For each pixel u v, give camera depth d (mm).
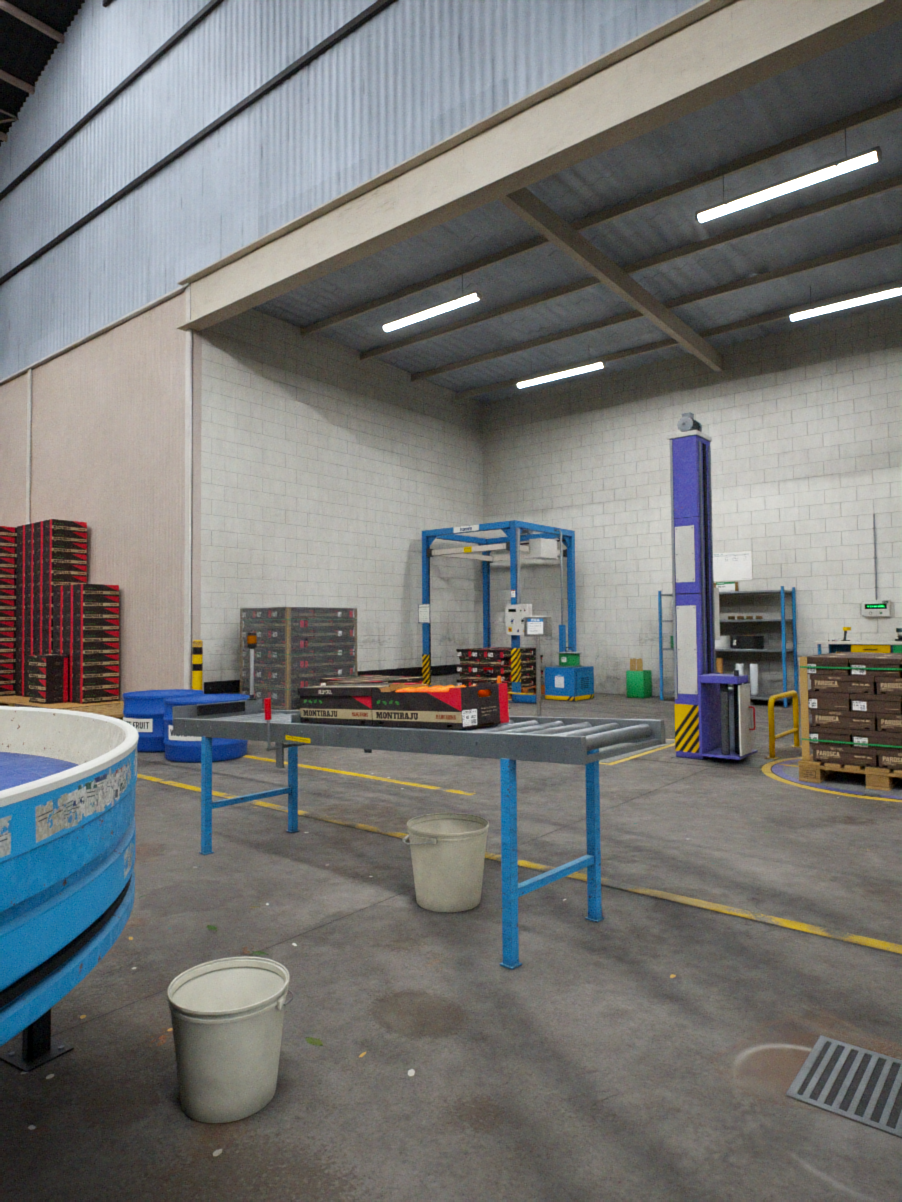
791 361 10952
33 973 1107
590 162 7235
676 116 5718
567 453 13263
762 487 11163
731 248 8787
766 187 6616
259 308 10497
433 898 3049
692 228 8380
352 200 7823
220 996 1989
